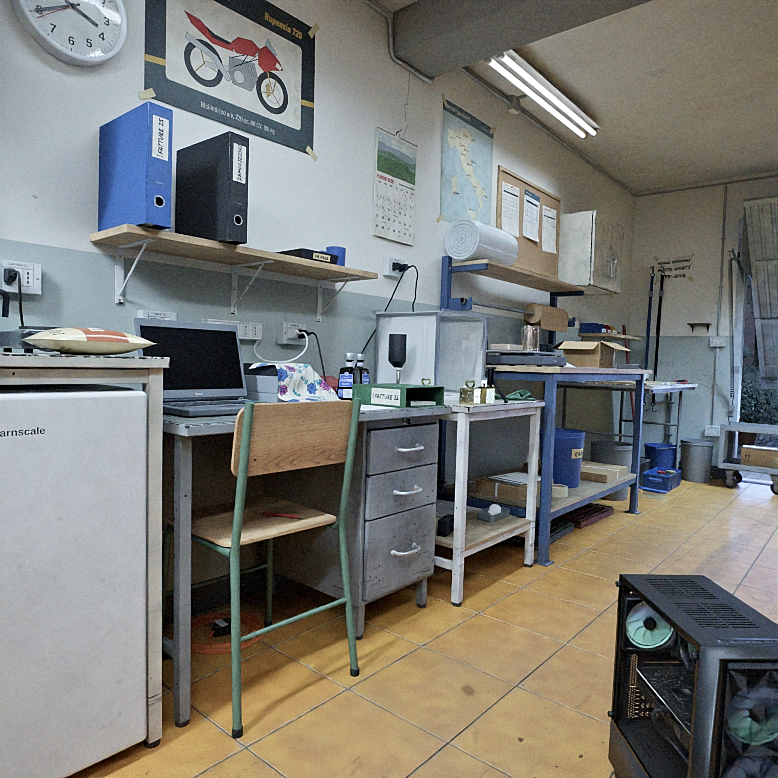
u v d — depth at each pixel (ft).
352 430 5.270
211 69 6.370
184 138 6.188
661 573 8.374
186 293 6.315
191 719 4.679
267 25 6.894
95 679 3.890
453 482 10.518
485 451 11.314
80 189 5.419
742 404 22.288
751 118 11.751
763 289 15.998
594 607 7.130
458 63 8.770
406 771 4.160
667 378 16.592
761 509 12.419
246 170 5.686
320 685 5.246
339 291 7.535
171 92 6.035
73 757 3.800
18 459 3.470
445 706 4.979
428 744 4.468
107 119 5.566
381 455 6.093
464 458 6.952
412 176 9.091
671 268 16.450
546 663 5.750
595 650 6.039
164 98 5.983
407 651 5.919
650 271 16.834
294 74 7.248
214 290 6.577
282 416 4.725
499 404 7.403
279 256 6.267
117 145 5.252
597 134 12.201
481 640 6.201
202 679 5.274
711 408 15.862
